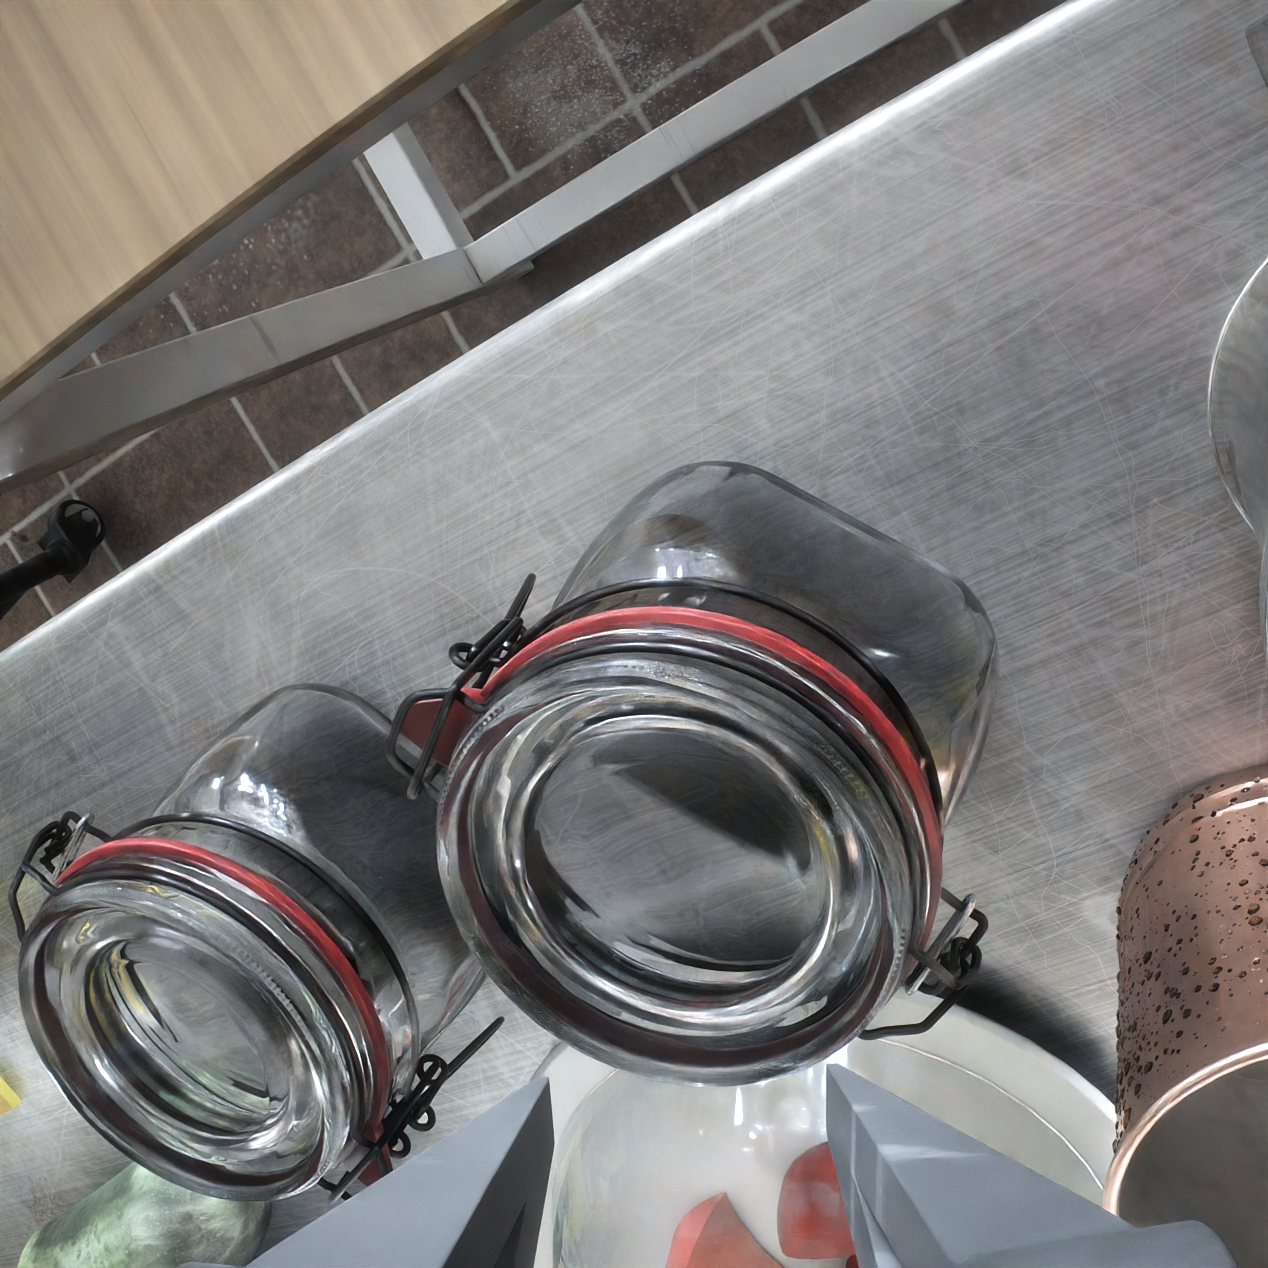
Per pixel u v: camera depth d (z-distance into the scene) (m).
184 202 0.387
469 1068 0.421
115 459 1.494
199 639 0.390
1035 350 0.292
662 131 1.049
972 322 0.294
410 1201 0.136
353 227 1.306
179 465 1.470
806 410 0.312
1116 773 0.322
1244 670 0.303
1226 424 0.269
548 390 0.330
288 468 0.363
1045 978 0.348
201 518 1.487
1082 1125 0.346
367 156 1.128
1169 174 0.270
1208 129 0.265
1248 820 0.288
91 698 0.412
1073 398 0.293
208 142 0.378
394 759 0.265
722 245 0.304
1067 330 0.288
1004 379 0.296
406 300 1.025
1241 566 0.295
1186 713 0.311
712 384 0.317
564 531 0.342
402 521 0.355
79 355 0.469
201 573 0.381
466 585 0.356
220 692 0.395
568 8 0.382
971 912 0.266
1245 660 0.302
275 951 0.296
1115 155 0.272
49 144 0.393
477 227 1.269
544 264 1.263
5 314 0.421
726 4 1.129
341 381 1.372
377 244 1.306
